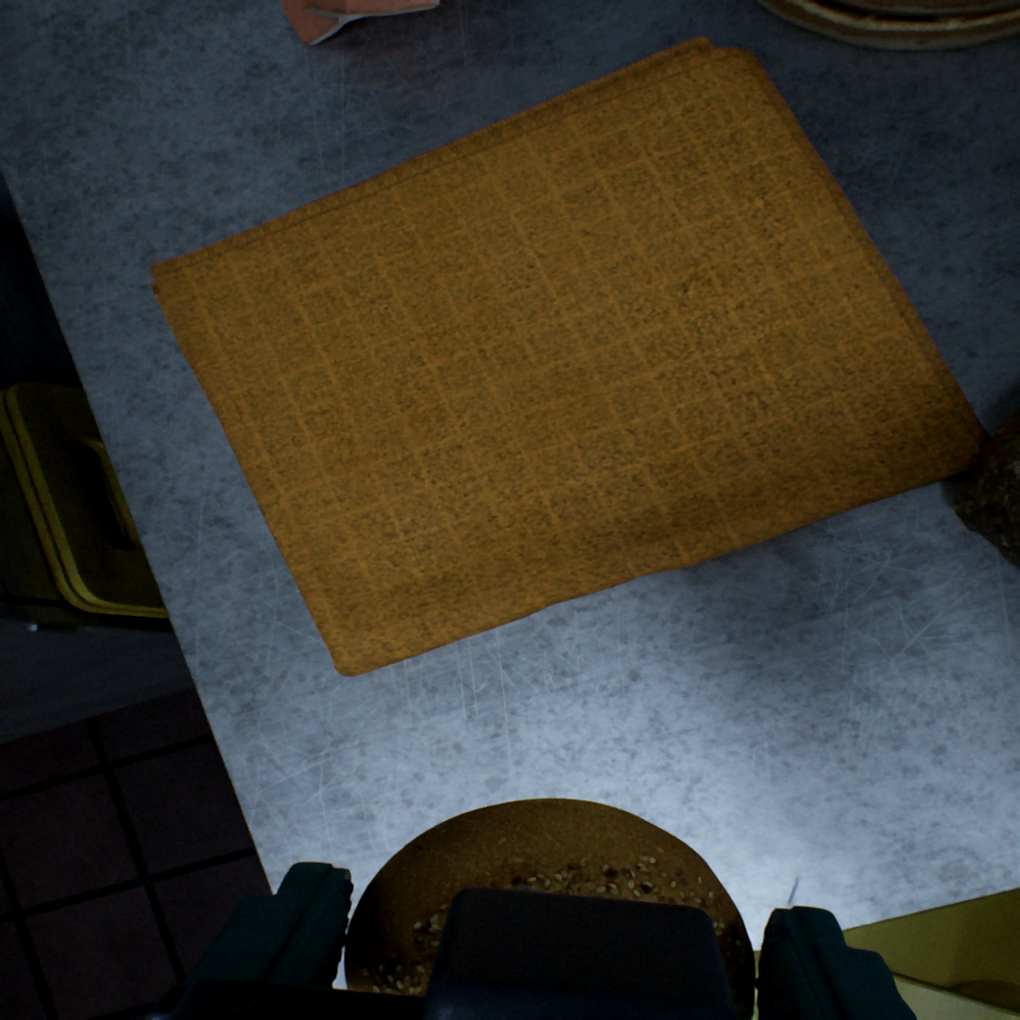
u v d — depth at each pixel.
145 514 0.593
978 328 0.523
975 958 1.298
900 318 0.517
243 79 0.612
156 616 0.993
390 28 0.599
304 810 0.558
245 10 0.617
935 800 0.503
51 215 0.625
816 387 0.522
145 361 0.604
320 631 0.548
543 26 0.582
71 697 1.224
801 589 0.525
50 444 0.956
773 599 0.527
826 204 0.530
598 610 0.542
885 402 0.514
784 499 0.513
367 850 0.549
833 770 0.513
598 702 0.536
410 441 0.554
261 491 0.563
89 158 0.625
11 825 1.562
